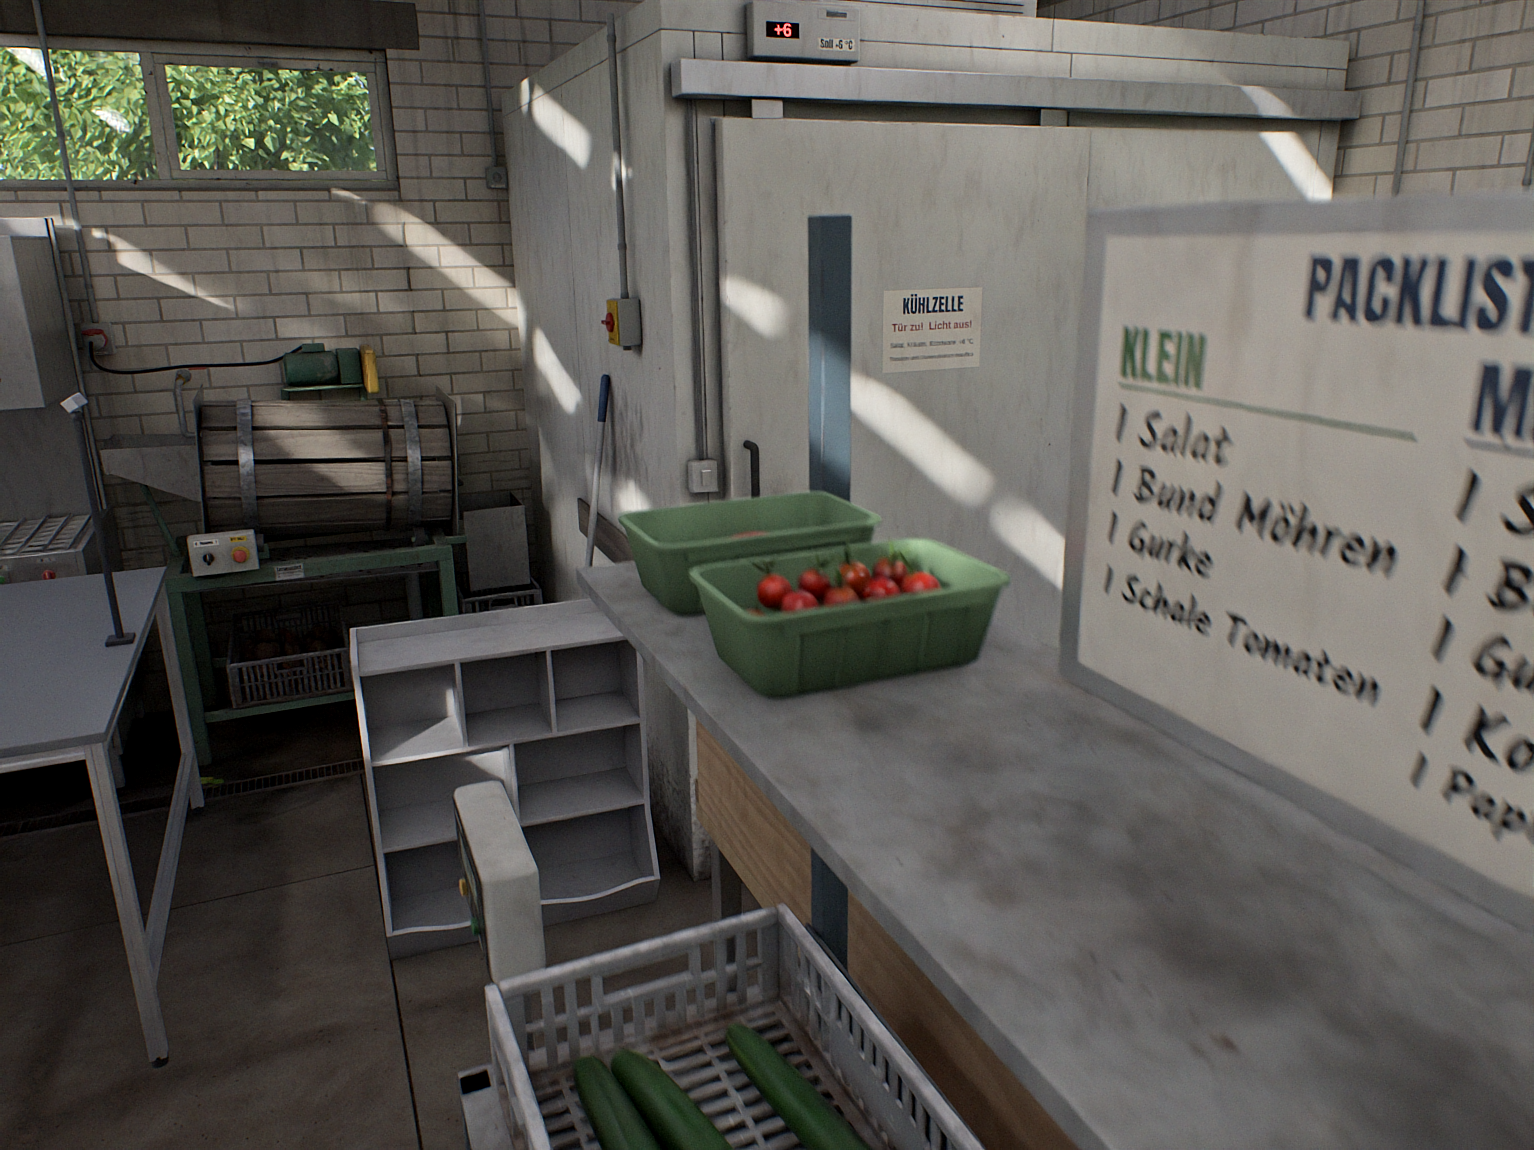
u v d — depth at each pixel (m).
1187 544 0.577
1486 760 0.440
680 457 2.797
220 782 3.767
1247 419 0.530
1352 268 0.468
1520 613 0.420
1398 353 0.453
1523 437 0.411
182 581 3.655
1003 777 0.587
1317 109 3.228
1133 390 0.599
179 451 3.703
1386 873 0.494
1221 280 0.534
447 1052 2.500
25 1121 2.321
